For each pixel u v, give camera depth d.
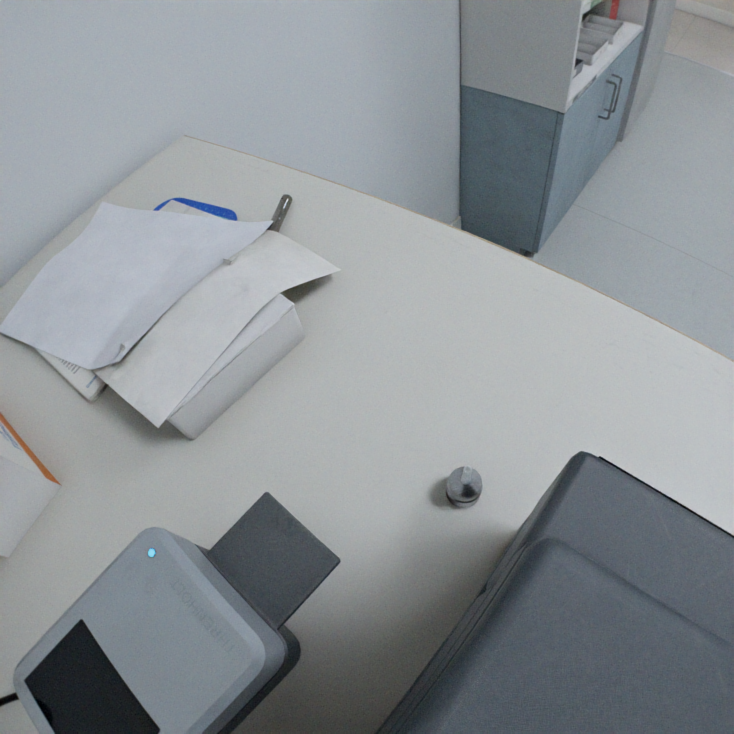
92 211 0.547
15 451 0.324
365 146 0.986
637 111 1.754
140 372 0.338
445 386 0.352
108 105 0.511
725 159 1.774
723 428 0.304
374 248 0.435
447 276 0.406
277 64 0.685
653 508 0.162
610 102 1.364
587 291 0.381
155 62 0.527
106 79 0.489
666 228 1.585
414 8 0.850
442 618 0.272
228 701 0.194
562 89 0.981
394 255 0.427
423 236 0.435
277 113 0.746
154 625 0.212
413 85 0.998
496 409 0.338
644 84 1.627
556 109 1.035
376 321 0.391
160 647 0.206
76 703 0.192
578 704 0.096
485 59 1.040
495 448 0.323
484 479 0.313
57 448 0.369
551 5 0.828
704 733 0.086
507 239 1.512
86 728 0.185
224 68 0.615
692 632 0.100
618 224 1.619
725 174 1.720
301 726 0.247
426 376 0.359
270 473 0.335
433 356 0.367
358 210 0.466
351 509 0.314
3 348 0.444
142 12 0.470
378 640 0.270
